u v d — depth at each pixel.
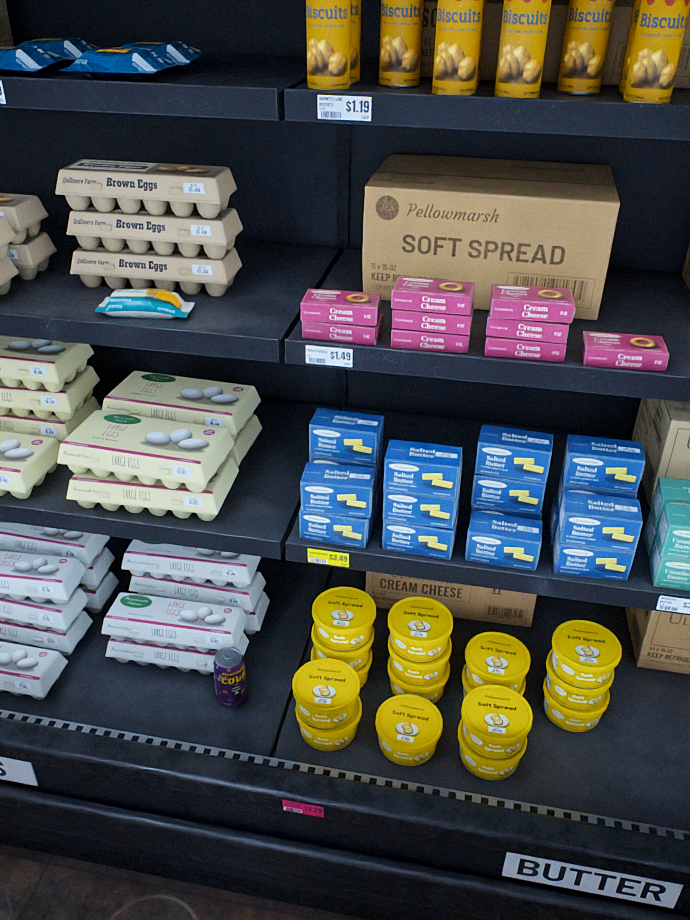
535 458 1.361
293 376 1.882
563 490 1.388
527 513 1.429
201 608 1.704
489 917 1.486
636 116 1.040
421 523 1.386
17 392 1.642
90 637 1.820
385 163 1.469
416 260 1.370
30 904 1.706
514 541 1.364
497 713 1.491
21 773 1.581
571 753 1.571
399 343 1.251
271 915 1.693
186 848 1.563
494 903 1.459
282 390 1.908
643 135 1.050
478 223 1.315
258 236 1.715
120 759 1.489
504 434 1.396
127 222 1.382
